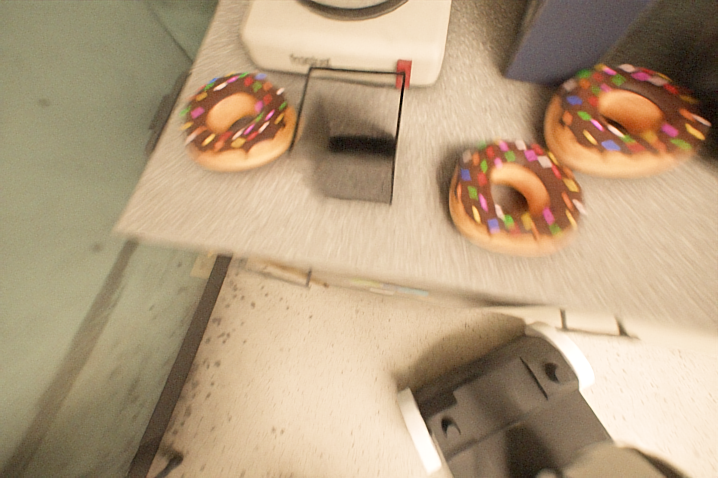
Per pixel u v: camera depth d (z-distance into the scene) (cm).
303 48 25.9
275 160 27.0
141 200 26.3
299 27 25.5
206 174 26.9
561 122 23.0
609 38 23.0
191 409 101.7
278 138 24.6
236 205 25.6
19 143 54.3
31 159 55.9
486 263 22.7
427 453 77.6
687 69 27.5
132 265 76.7
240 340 108.0
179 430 100.0
